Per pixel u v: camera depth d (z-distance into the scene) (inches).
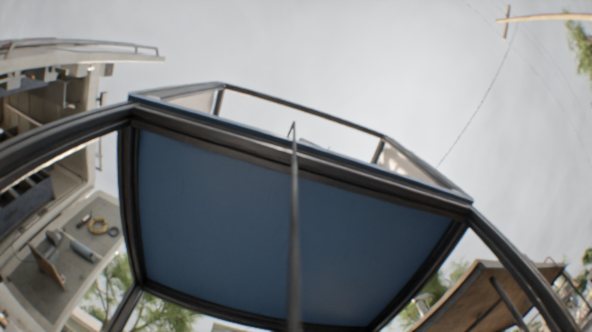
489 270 22.83
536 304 6.66
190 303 21.64
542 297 6.57
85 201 78.52
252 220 18.53
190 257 20.34
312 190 17.52
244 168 16.88
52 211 60.25
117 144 14.58
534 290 7.53
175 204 18.11
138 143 15.92
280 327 22.64
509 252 11.04
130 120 13.89
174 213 18.45
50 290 35.40
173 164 16.79
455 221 18.31
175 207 18.22
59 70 26.36
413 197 16.12
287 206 18.02
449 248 18.31
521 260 9.65
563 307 4.52
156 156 16.55
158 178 17.24
